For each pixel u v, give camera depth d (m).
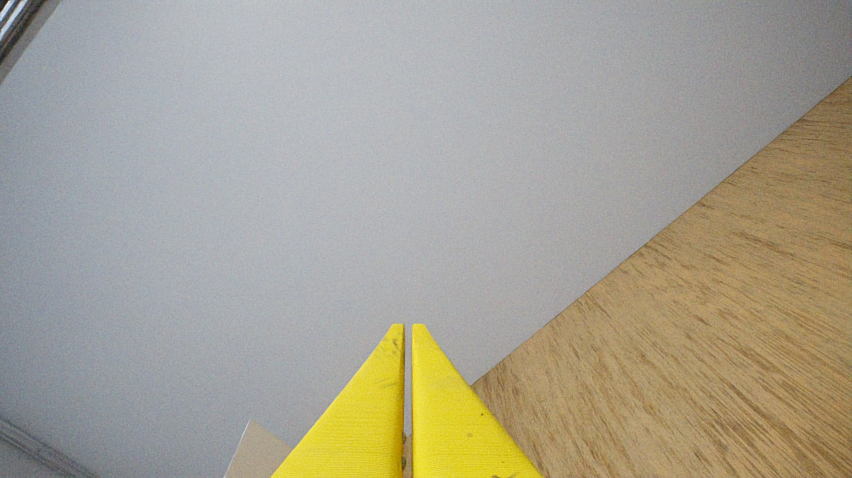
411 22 0.663
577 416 0.624
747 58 0.695
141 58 0.667
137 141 0.705
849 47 0.694
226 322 0.811
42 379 0.837
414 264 0.787
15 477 0.827
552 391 0.695
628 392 0.590
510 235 0.775
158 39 0.659
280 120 0.702
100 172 0.718
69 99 0.682
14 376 0.833
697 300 0.615
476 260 0.788
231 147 0.712
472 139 0.721
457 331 0.833
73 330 0.806
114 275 0.775
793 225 0.587
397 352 0.113
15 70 0.666
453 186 0.744
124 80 0.676
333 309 0.810
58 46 0.658
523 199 0.755
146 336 0.815
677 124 0.724
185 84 0.680
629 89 0.704
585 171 0.743
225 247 0.765
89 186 0.725
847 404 0.405
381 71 0.683
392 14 0.659
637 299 0.703
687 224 0.743
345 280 0.792
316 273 0.786
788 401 0.442
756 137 0.735
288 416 0.881
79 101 0.683
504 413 0.741
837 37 0.689
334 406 0.091
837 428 0.398
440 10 0.659
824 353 0.450
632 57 0.689
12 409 0.856
